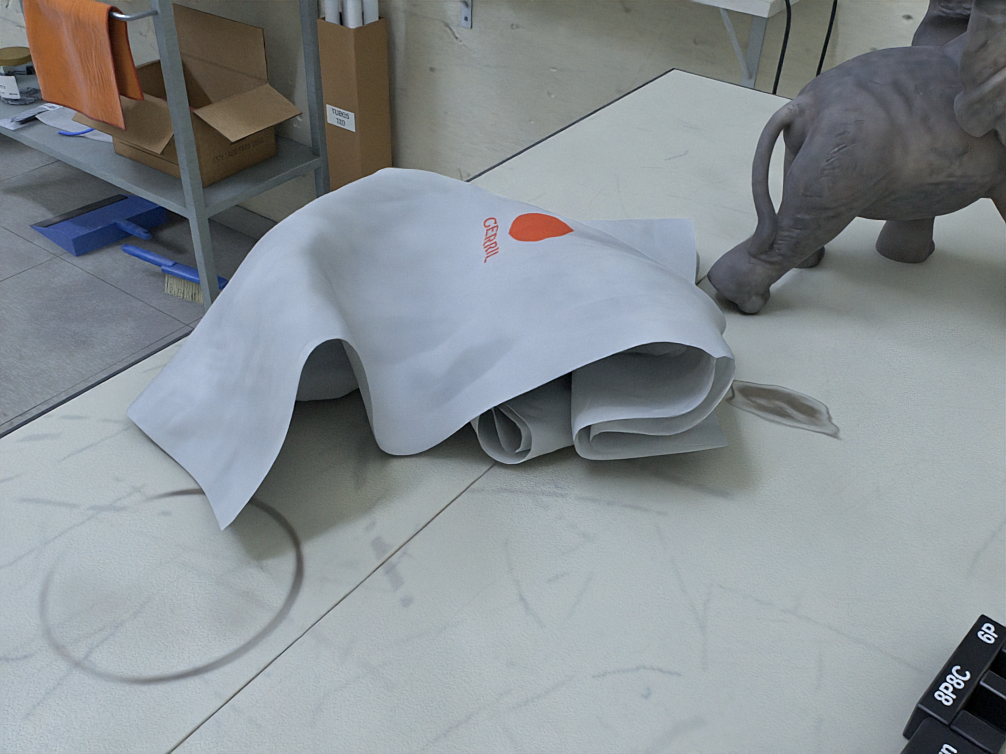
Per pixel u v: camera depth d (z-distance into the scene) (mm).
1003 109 424
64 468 385
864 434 421
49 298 2078
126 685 306
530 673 316
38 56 1684
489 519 371
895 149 444
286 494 378
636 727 301
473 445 405
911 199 462
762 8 1106
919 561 362
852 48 1301
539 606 338
